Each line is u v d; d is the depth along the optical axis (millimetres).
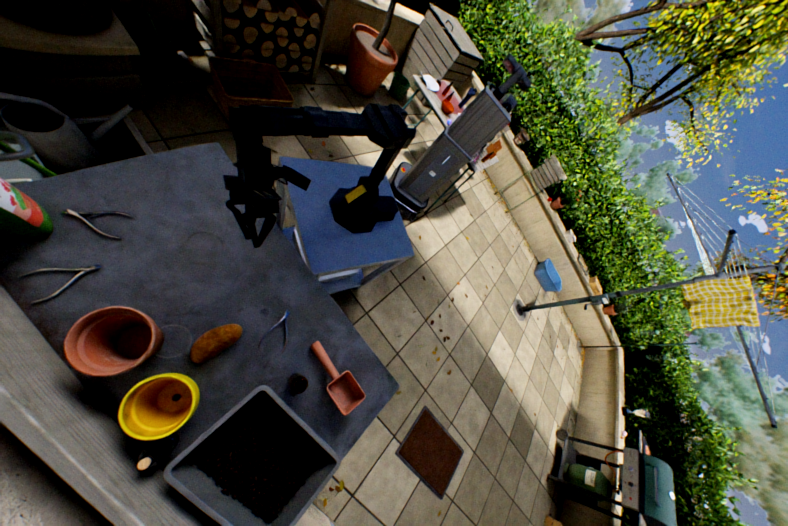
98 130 774
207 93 1283
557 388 2922
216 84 1196
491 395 2091
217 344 399
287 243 580
